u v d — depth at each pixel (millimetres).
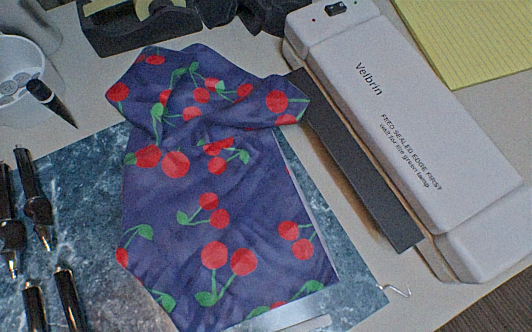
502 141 408
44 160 383
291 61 420
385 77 349
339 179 385
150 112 367
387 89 343
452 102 339
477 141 324
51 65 391
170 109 407
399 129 327
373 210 332
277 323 327
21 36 395
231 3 463
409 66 354
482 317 1161
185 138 375
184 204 353
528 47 450
